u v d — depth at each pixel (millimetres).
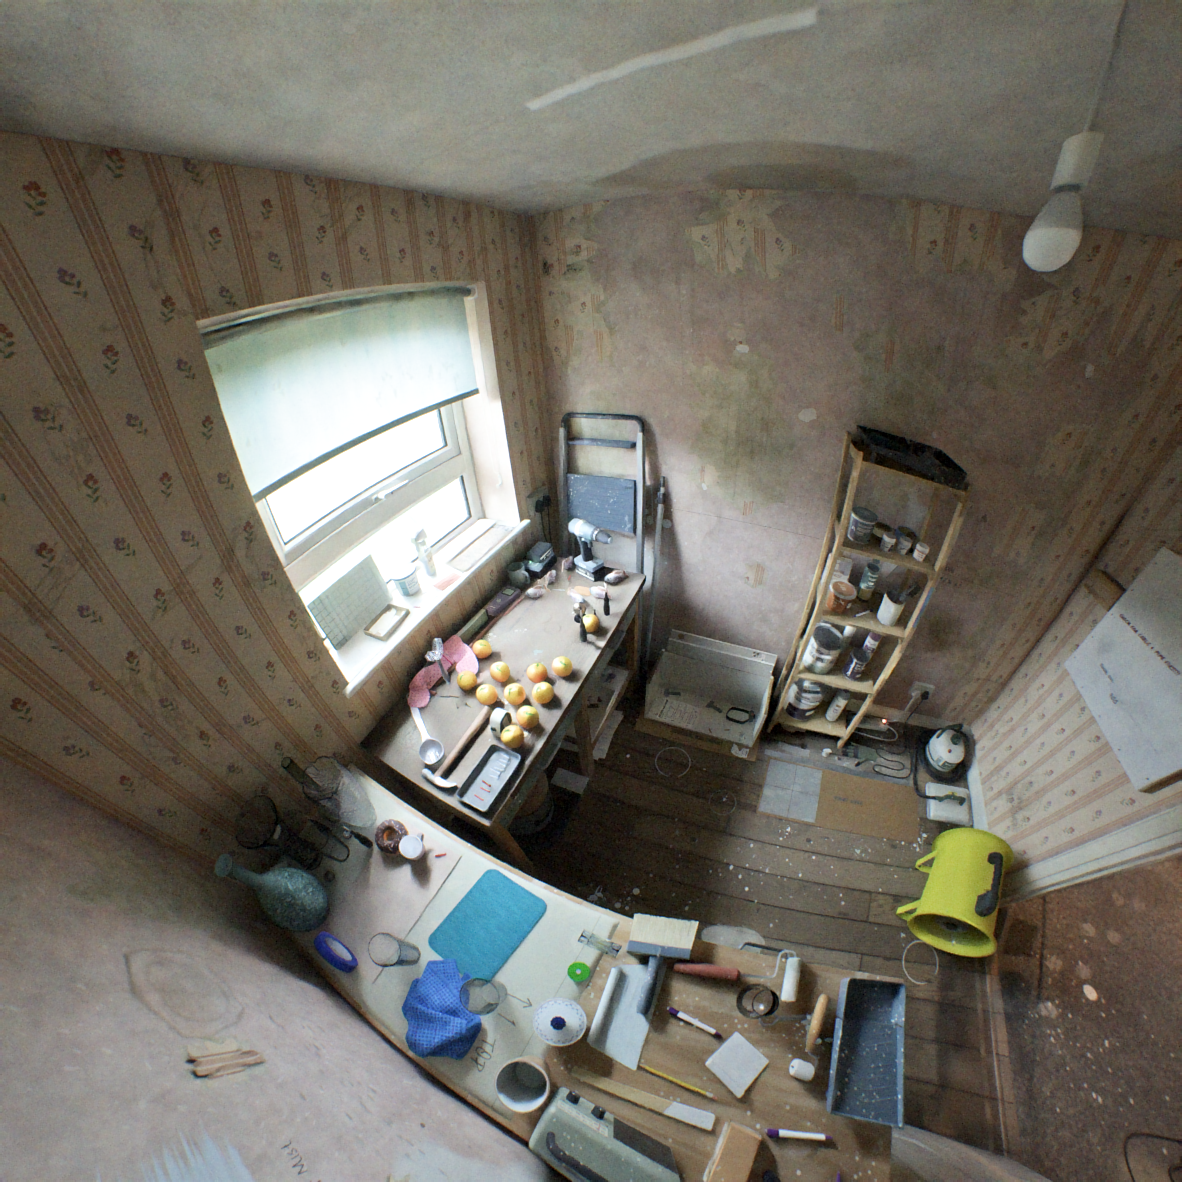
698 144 547
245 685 735
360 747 1138
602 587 1578
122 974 192
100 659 395
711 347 1242
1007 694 1259
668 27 227
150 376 378
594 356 1459
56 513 297
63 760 324
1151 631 512
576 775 1813
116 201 216
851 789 1556
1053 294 497
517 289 1254
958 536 1138
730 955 602
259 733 779
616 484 1713
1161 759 415
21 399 216
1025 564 997
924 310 763
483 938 676
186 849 546
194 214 315
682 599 2039
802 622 1726
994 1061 474
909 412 1007
